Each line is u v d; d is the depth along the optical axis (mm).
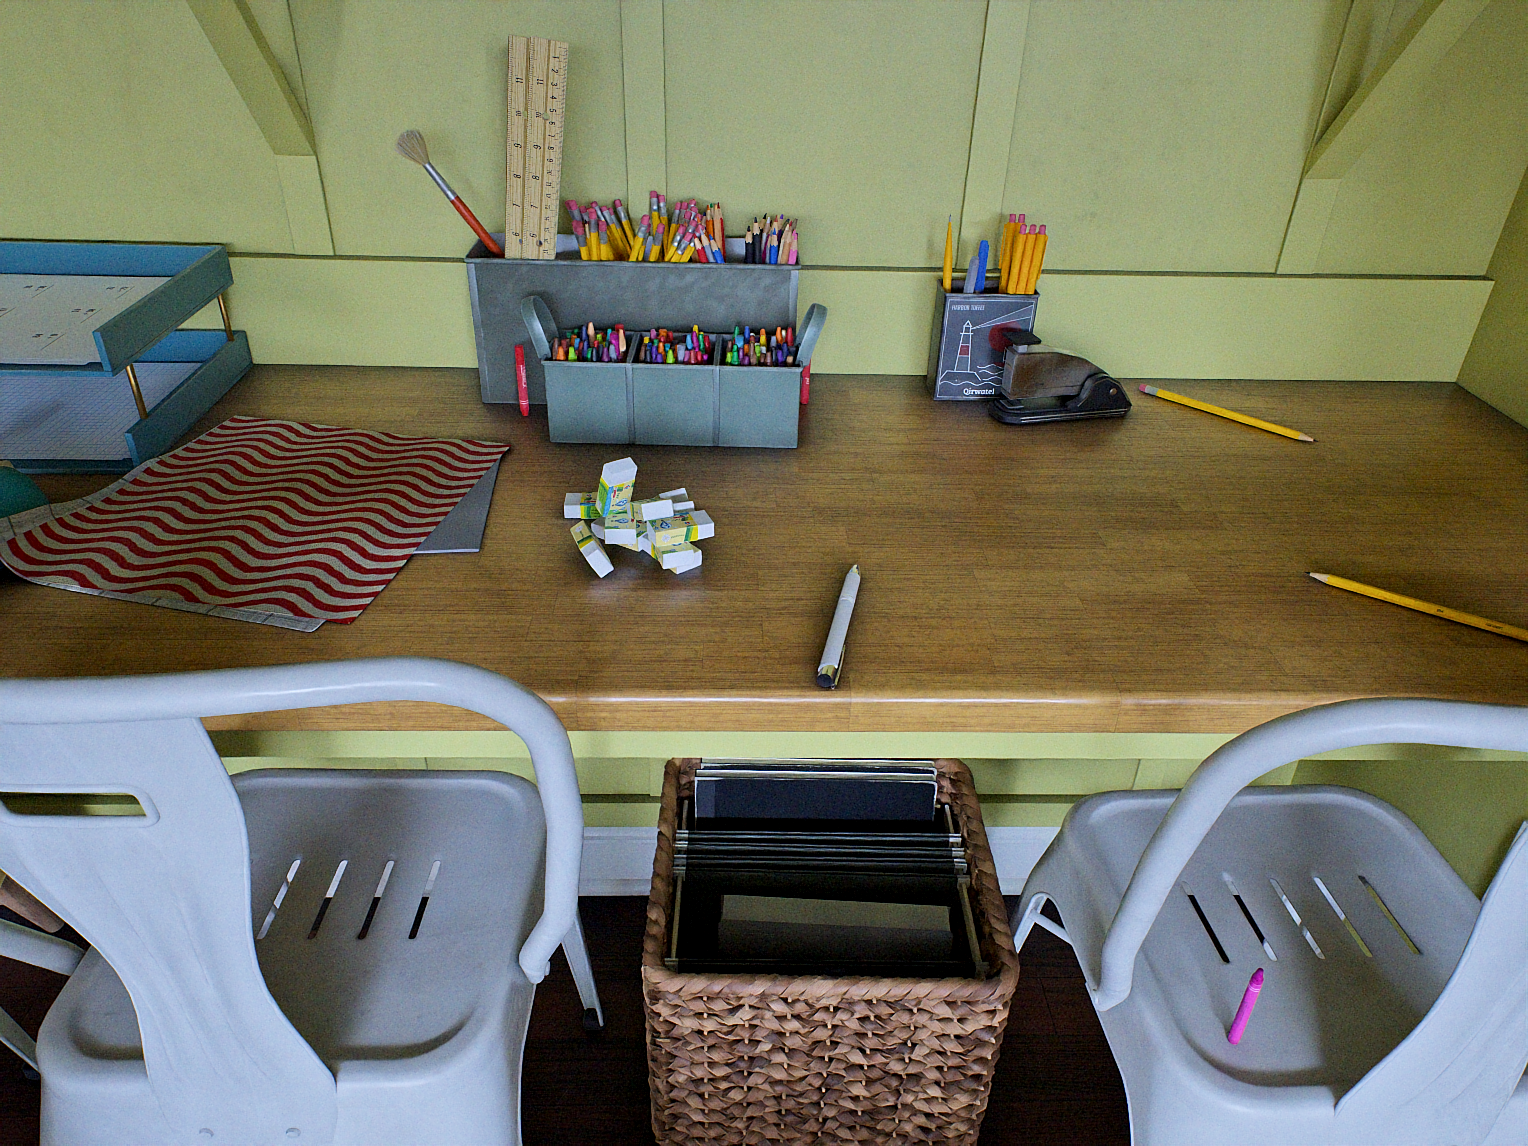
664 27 947
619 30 947
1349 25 957
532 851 939
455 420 973
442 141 990
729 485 877
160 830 565
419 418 974
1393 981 855
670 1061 1057
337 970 836
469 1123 785
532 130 873
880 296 1058
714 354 925
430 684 517
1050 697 652
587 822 1414
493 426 964
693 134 993
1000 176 1015
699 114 984
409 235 1033
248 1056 714
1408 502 884
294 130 957
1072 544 809
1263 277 1060
